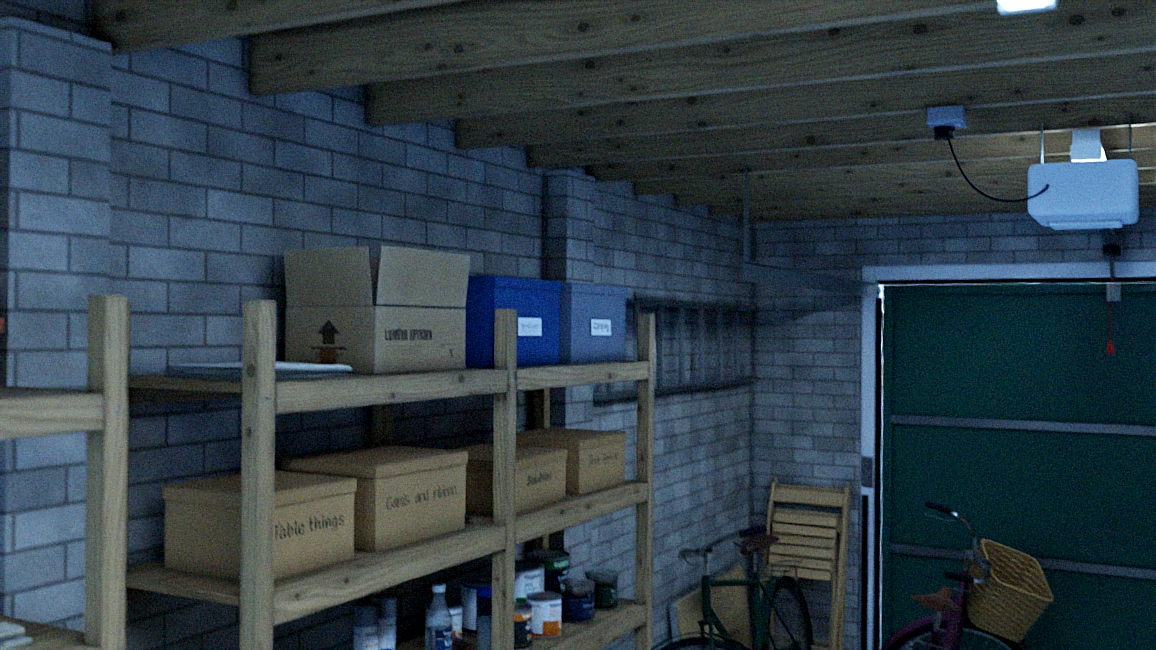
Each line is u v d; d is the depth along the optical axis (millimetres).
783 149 3449
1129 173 2795
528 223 3888
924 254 5624
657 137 3638
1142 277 5245
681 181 4566
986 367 5552
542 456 3178
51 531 2097
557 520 3114
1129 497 5244
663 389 4753
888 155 3725
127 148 2368
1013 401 5491
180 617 2504
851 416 5792
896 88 2832
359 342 2533
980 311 5568
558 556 3695
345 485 2414
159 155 2444
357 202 3053
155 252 2436
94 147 2177
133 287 2384
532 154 3863
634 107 3183
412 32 2450
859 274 5779
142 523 2409
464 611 3306
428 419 3358
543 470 3193
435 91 2967
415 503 2639
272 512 2104
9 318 2018
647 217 4802
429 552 2563
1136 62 2573
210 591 2135
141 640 2408
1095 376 5318
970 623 4625
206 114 2565
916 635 4676
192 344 2531
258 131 2714
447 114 2948
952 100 2767
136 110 2388
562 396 3937
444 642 2809
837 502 5736
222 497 2235
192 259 2530
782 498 5875
